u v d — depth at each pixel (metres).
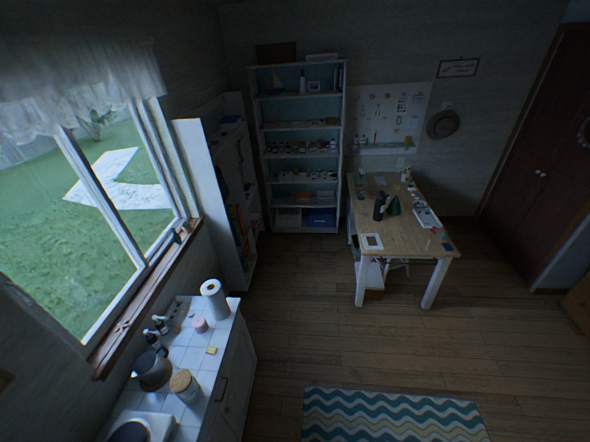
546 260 2.189
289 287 2.619
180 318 1.431
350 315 2.306
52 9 0.854
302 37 2.295
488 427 1.589
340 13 2.167
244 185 2.750
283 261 2.936
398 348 2.034
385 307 2.348
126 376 1.184
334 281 2.642
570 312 2.104
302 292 2.555
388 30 2.205
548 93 2.206
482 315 2.213
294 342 2.136
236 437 1.496
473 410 1.665
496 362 1.896
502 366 1.870
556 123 2.132
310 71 2.433
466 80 2.373
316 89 2.453
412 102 2.511
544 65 2.204
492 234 2.936
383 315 2.282
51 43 0.787
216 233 2.055
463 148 2.755
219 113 2.285
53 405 0.857
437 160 2.863
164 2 1.473
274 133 2.834
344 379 1.877
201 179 1.756
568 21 1.999
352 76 2.444
